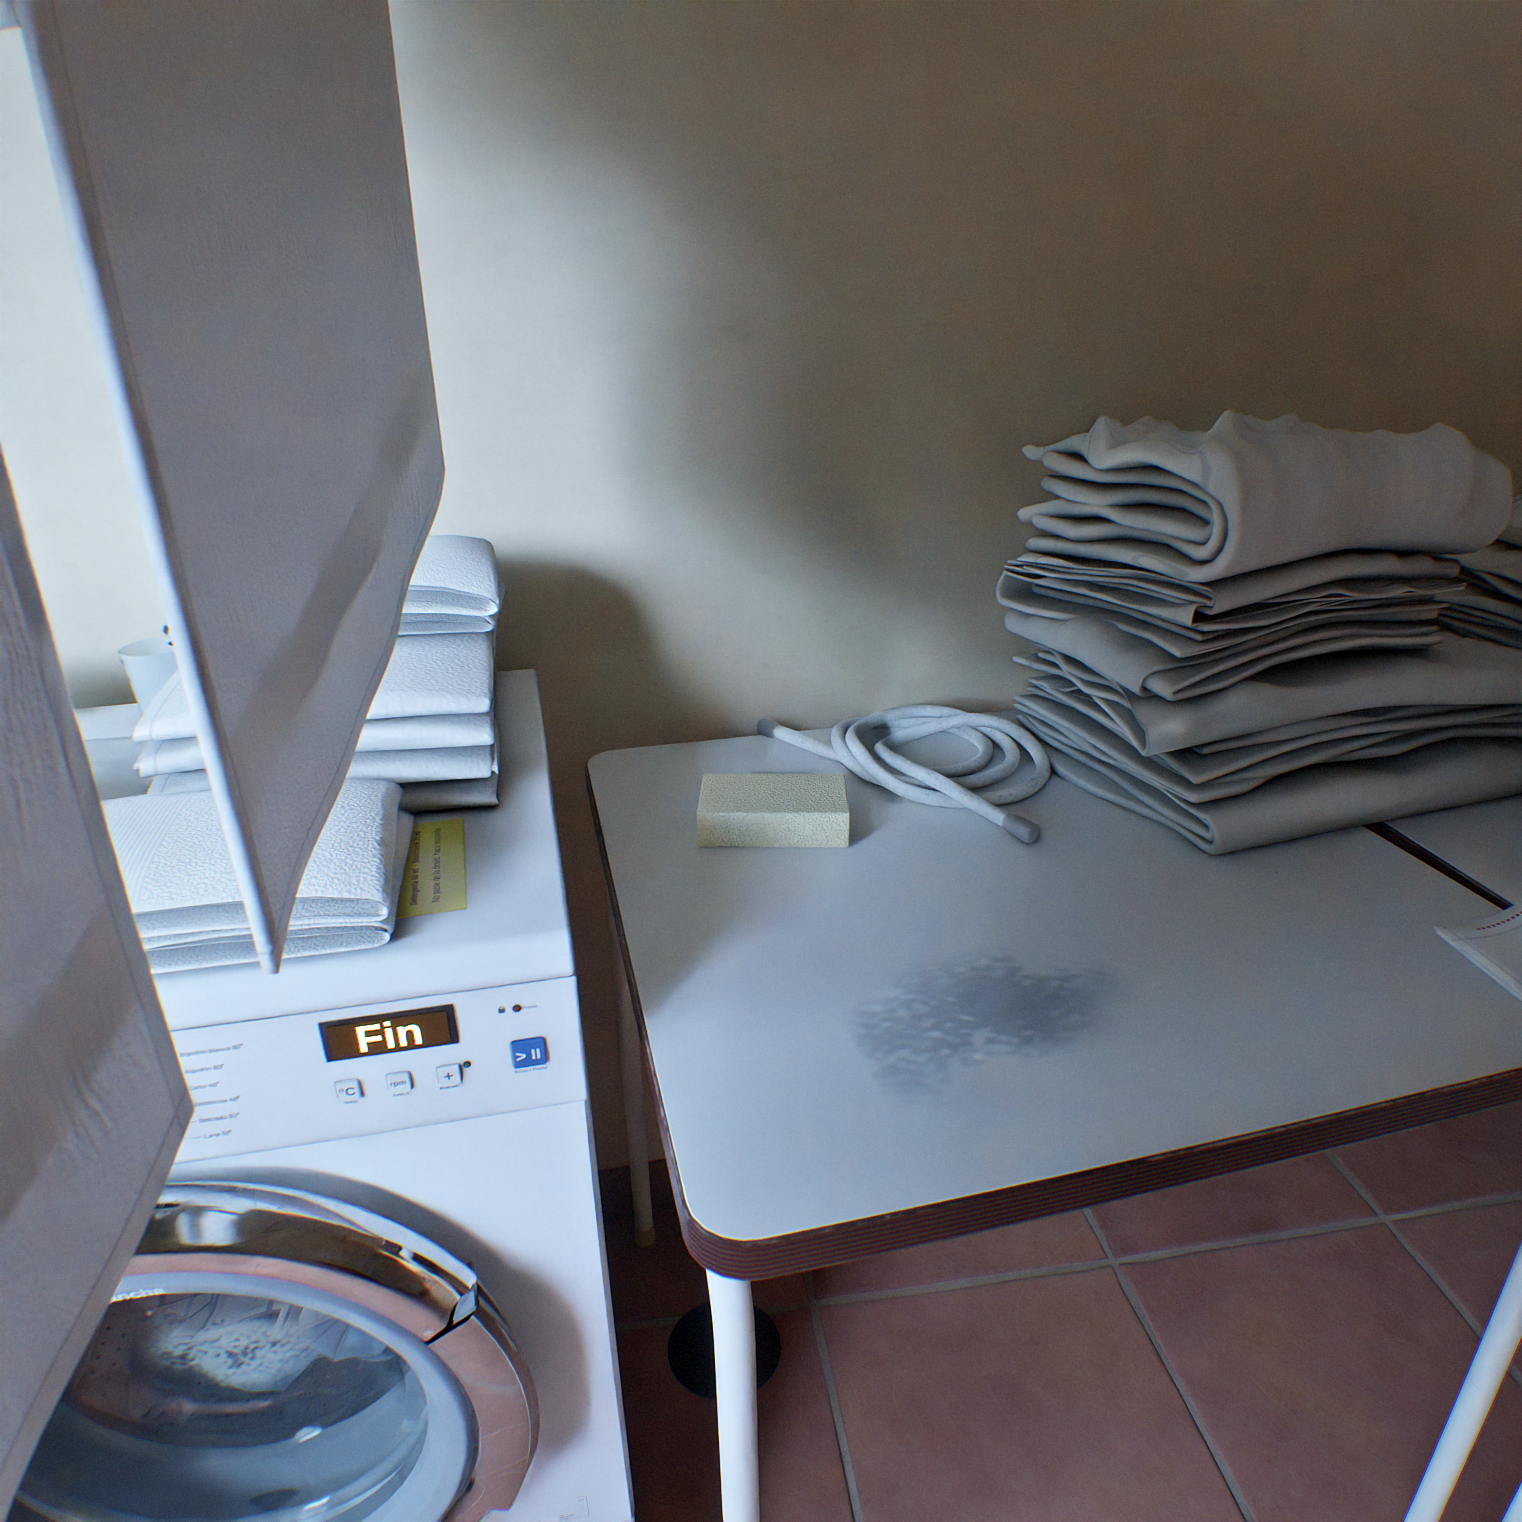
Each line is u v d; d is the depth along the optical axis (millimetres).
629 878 915
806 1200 577
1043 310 1149
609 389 1073
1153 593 957
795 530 1177
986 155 1072
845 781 1101
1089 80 1067
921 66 1025
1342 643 947
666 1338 1308
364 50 640
